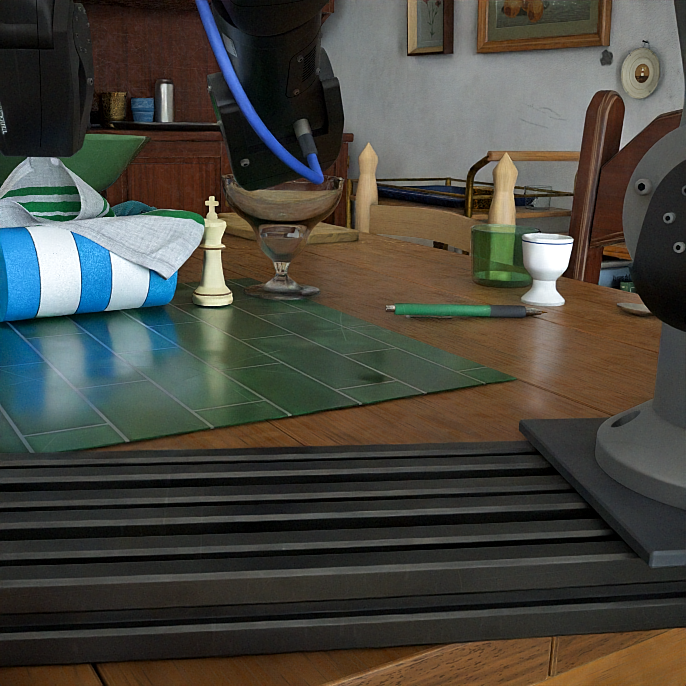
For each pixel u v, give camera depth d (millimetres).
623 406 561
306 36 533
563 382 609
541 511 338
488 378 607
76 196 828
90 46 754
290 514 326
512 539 314
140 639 283
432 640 298
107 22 3093
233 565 288
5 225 778
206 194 2972
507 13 2550
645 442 345
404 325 763
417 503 338
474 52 2704
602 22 2239
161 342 678
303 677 282
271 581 285
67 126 729
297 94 586
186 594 282
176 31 3222
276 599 286
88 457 373
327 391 569
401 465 374
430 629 297
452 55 2794
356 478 369
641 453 341
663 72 2130
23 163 763
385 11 3073
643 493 334
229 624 288
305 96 595
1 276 701
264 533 310
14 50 702
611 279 2116
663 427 346
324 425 513
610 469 351
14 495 334
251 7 473
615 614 306
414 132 3006
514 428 516
